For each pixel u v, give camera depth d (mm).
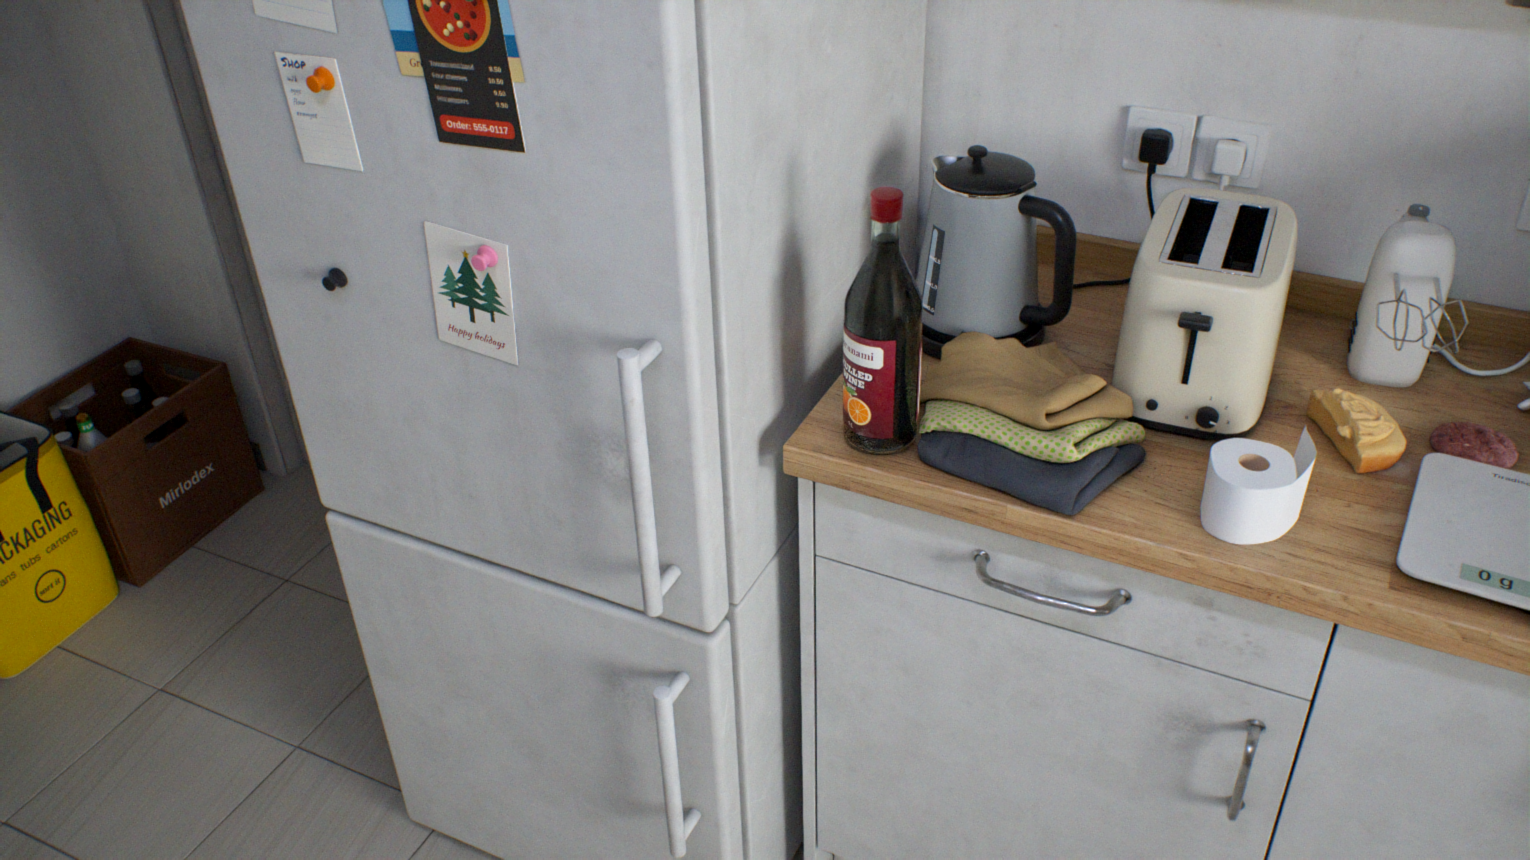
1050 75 1705
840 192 1574
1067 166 1761
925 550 1526
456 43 1238
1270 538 1324
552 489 1526
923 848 1823
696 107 1202
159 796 2241
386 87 1310
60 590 2512
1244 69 1595
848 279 1670
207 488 2790
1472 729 1325
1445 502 1341
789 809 1978
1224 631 1397
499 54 1223
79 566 2537
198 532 2795
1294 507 1325
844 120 1532
